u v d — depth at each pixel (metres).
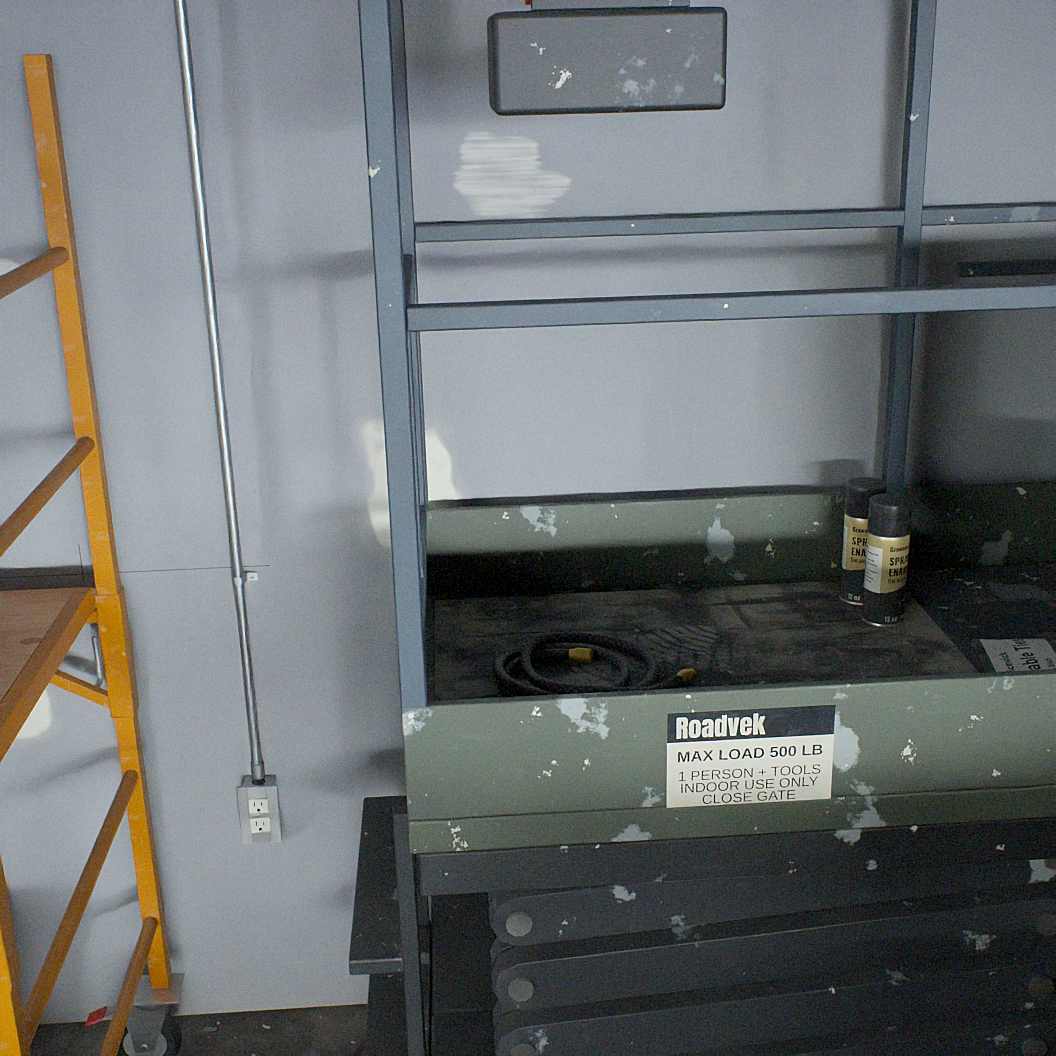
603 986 1.803
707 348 2.292
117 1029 2.135
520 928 1.758
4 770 2.458
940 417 2.359
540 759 1.624
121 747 2.303
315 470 2.316
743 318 1.464
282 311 2.225
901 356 2.231
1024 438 2.382
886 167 2.214
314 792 2.514
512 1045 1.823
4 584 2.345
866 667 2.009
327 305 2.227
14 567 2.336
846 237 2.247
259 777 2.460
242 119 2.125
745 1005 1.828
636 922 1.774
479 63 2.121
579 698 1.603
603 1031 1.826
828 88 2.168
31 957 2.588
